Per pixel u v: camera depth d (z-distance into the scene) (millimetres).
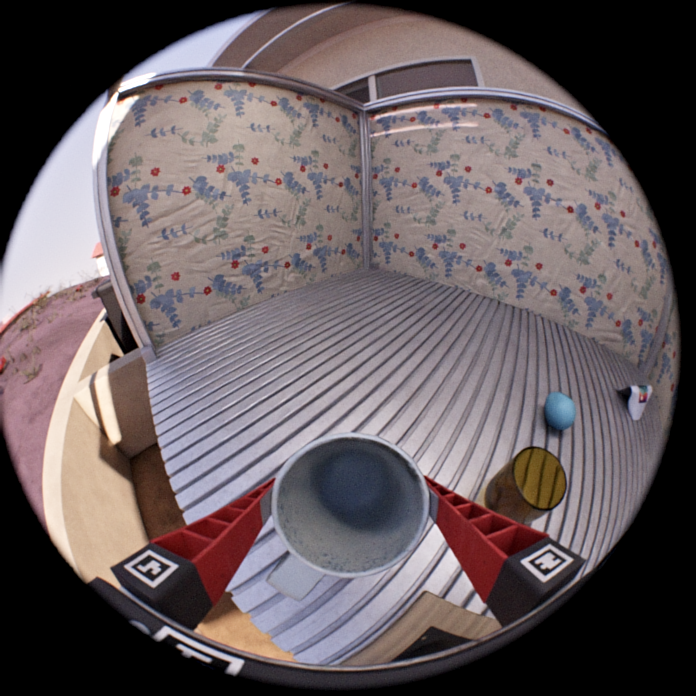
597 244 331
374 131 696
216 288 621
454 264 794
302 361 454
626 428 167
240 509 77
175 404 349
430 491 96
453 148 543
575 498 138
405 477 123
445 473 234
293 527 105
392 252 981
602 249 321
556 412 231
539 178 390
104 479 570
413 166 692
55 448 342
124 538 415
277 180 602
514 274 629
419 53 322
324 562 88
